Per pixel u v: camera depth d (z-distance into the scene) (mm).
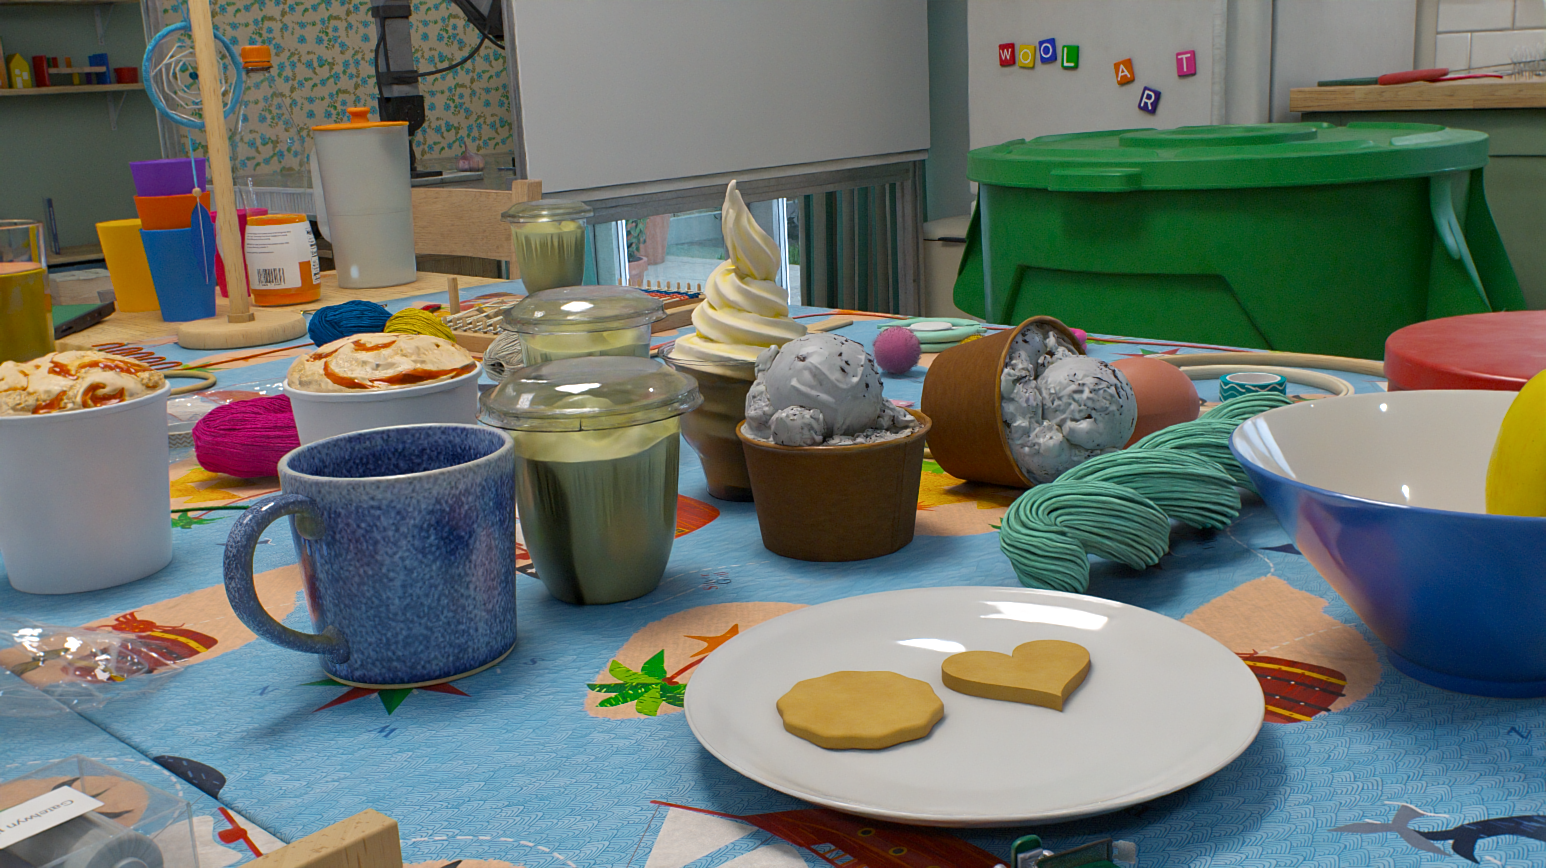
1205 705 522
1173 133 2180
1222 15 2474
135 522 749
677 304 1529
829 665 582
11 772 545
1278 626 622
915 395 1087
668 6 2589
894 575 707
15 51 5588
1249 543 727
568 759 533
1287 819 467
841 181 3014
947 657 589
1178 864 444
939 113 3813
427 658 599
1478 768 493
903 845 463
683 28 2621
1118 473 685
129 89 5688
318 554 590
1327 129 2276
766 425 732
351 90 3561
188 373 1295
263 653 649
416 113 2847
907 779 492
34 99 5657
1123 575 692
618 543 670
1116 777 480
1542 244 2360
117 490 737
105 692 614
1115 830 465
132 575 753
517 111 2417
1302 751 511
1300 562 697
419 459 663
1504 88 2307
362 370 733
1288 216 1818
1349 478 626
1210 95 2577
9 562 745
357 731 565
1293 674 574
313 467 635
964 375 812
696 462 931
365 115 1827
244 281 1474
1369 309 1866
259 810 506
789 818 483
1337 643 601
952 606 618
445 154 3773
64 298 3951
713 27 2672
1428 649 540
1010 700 547
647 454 665
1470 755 502
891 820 448
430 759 538
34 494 723
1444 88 2367
